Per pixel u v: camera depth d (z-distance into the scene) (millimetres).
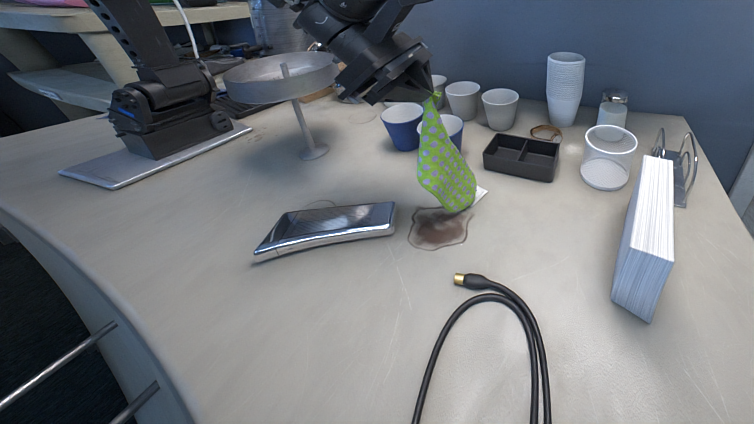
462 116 566
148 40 332
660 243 176
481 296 200
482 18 680
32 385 236
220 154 371
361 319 185
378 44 238
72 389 591
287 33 608
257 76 384
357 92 227
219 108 419
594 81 632
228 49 1094
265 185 317
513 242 268
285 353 174
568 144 486
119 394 572
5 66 839
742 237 256
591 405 154
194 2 734
